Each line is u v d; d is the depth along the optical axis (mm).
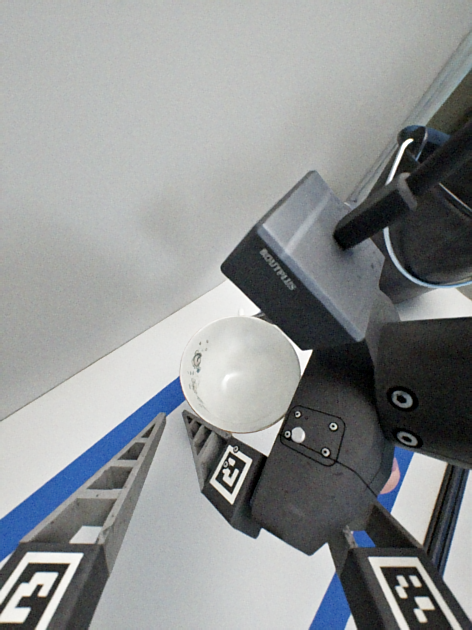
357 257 63
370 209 50
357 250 64
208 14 124
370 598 59
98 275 211
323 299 51
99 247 189
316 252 53
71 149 127
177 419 321
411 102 435
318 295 51
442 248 318
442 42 338
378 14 209
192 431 134
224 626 238
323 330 58
